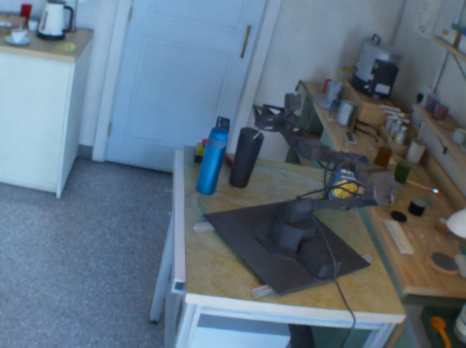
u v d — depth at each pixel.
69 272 2.639
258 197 1.884
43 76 2.794
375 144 2.788
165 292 2.370
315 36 3.357
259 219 1.710
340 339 2.195
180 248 1.529
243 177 1.877
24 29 2.971
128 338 2.361
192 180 1.876
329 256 1.521
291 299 1.442
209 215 1.661
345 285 1.553
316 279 1.495
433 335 1.551
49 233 2.864
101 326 2.380
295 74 3.477
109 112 3.507
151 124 3.590
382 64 2.843
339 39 3.374
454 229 1.784
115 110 3.523
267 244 1.583
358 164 1.396
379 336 1.533
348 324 1.491
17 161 3.032
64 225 2.964
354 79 3.088
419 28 3.014
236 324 1.931
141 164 3.730
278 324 1.982
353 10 3.281
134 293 2.639
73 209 3.119
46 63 2.760
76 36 3.041
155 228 3.169
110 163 3.694
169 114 3.564
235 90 3.512
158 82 3.450
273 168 2.109
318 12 3.280
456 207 2.340
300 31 3.336
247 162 1.846
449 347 1.534
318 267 1.493
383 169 1.388
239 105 3.559
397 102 3.101
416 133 2.899
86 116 3.523
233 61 3.414
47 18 2.830
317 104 3.111
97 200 3.266
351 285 1.559
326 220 1.858
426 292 1.744
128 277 2.732
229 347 1.939
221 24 3.290
